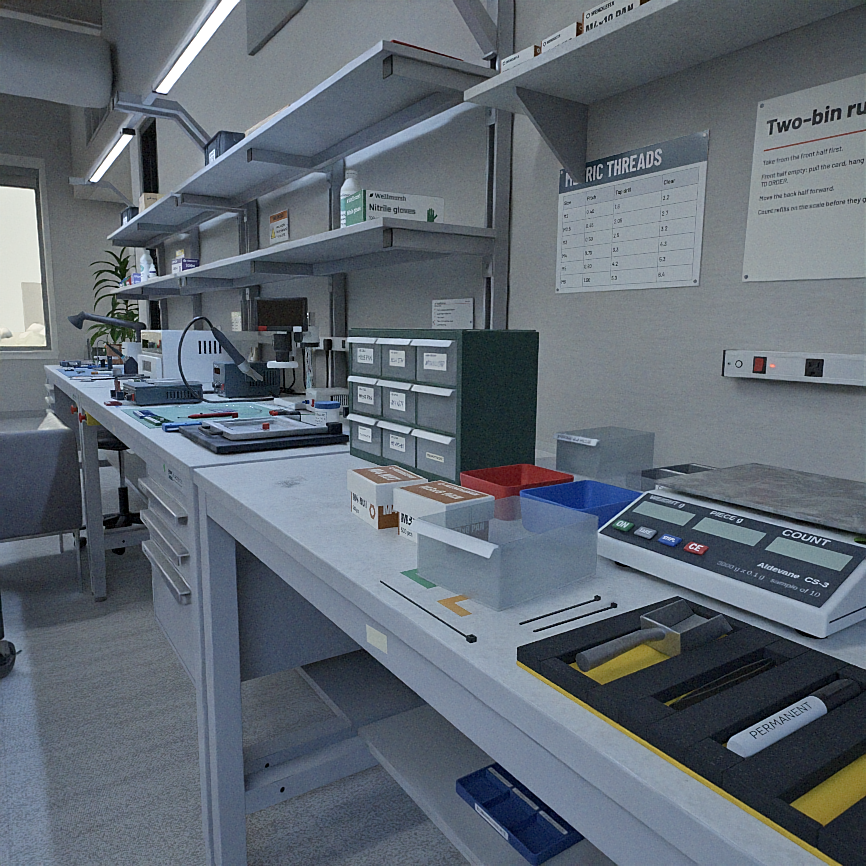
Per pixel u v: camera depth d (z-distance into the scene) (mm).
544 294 1514
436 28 1781
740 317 1126
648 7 974
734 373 1103
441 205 1558
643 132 1260
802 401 1050
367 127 1875
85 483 2799
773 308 1077
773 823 347
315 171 2242
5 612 2746
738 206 1114
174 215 3394
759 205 1081
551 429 1527
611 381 1369
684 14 972
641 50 1098
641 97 1258
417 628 585
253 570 1397
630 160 1286
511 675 500
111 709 2059
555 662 490
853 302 978
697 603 635
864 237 957
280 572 888
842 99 967
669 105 1209
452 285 1807
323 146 2076
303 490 1062
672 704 442
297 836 1552
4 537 2742
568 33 1179
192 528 1277
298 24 2501
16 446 2725
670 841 371
